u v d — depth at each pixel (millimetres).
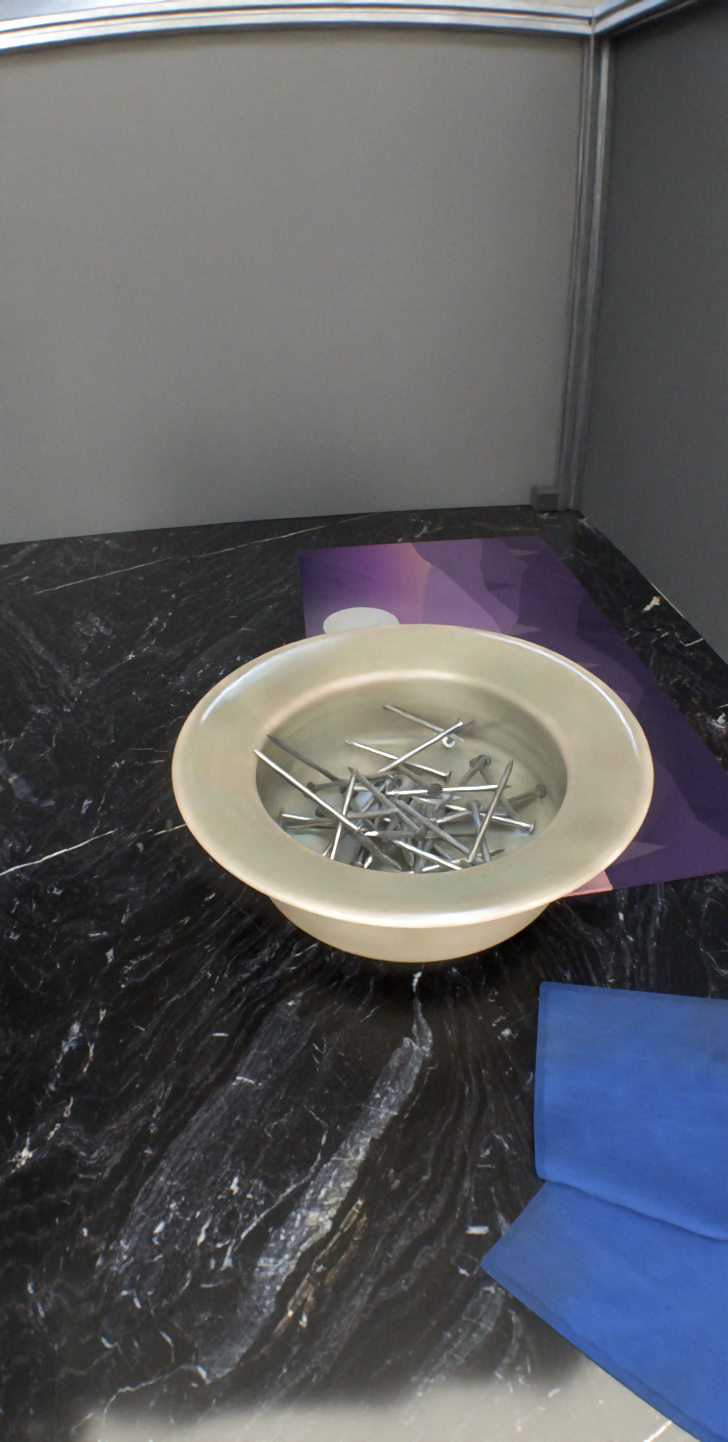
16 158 713
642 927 437
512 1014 393
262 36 680
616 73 706
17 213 745
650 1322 260
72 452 905
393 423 938
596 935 434
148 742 598
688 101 591
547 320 886
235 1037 385
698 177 604
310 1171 325
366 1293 279
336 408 919
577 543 910
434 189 789
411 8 661
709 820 506
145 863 490
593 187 777
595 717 449
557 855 359
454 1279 283
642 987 403
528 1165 324
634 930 436
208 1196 314
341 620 751
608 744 428
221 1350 259
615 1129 333
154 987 410
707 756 564
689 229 637
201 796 394
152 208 765
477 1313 270
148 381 871
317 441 939
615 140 742
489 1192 314
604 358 864
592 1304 269
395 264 832
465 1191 315
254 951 432
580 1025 384
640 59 653
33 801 541
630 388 809
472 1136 337
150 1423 233
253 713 468
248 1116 348
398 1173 323
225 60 689
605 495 912
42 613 788
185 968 421
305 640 524
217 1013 397
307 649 517
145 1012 397
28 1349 253
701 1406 230
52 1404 236
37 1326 261
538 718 470
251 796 409
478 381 920
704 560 700
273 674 496
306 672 504
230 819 384
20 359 834
